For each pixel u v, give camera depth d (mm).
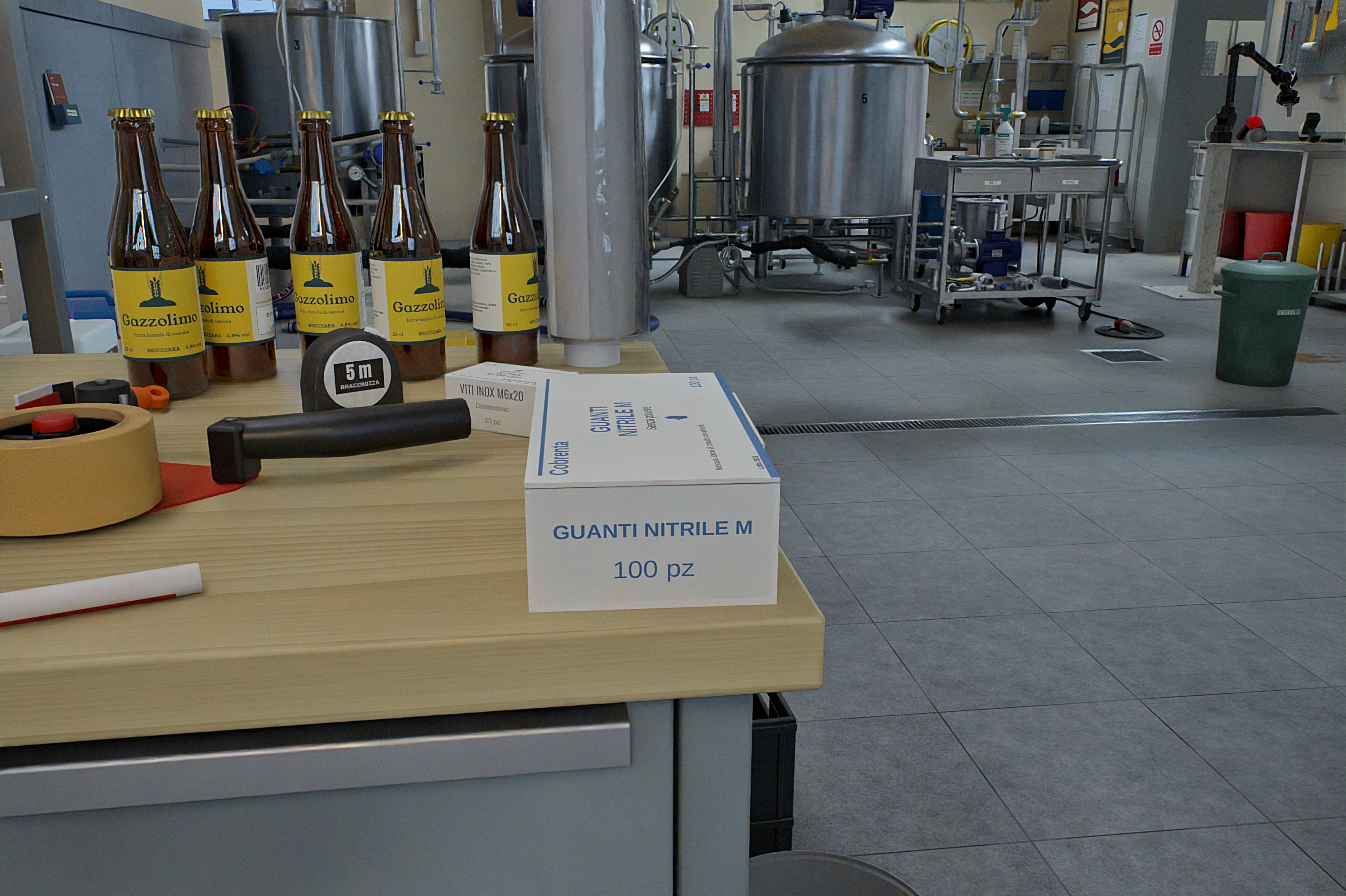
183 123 7115
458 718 551
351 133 7298
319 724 546
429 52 9568
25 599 533
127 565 606
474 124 9778
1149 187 9233
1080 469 3654
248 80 7167
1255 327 4705
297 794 562
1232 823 1840
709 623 542
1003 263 6738
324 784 534
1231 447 3904
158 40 6686
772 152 6928
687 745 608
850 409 4382
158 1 6724
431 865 584
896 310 6593
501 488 731
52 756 520
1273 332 4688
